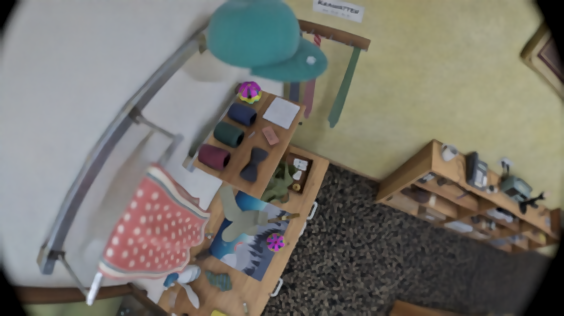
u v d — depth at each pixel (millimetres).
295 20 339
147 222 314
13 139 155
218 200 1015
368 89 1111
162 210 363
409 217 1764
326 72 1157
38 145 206
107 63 297
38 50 156
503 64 517
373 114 1255
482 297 1211
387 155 1533
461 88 761
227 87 766
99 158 320
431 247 1598
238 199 1015
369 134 1437
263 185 617
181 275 683
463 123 905
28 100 168
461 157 1057
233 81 789
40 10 127
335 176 1998
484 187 921
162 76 408
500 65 532
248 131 704
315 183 1045
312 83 1187
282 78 367
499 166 929
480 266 1395
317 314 1415
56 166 252
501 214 980
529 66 417
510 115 651
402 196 1503
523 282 1101
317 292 1510
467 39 565
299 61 384
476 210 1128
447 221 1495
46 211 237
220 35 330
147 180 308
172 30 412
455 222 1472
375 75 1007
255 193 606
